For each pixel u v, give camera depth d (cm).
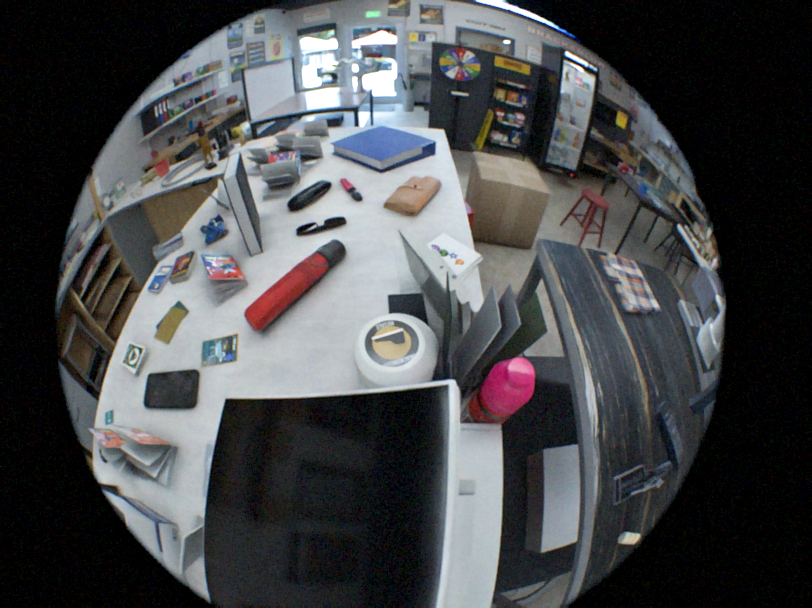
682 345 49.9
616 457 36.8
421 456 16.8
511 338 33.0
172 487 31.1
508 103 255.6
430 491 15.2
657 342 51.2
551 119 231.3
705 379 38.5
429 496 15.0
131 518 16.2
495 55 214.4
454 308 37.4
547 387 112.7
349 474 17.9
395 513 15.1
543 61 192.3
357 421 20.2
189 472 33.6
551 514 69.0
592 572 22.2
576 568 27.2
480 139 311.3
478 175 168.7
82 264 105.5
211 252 64.3
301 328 50.6
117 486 26.4
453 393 18.5
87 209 95.0
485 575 19.9
